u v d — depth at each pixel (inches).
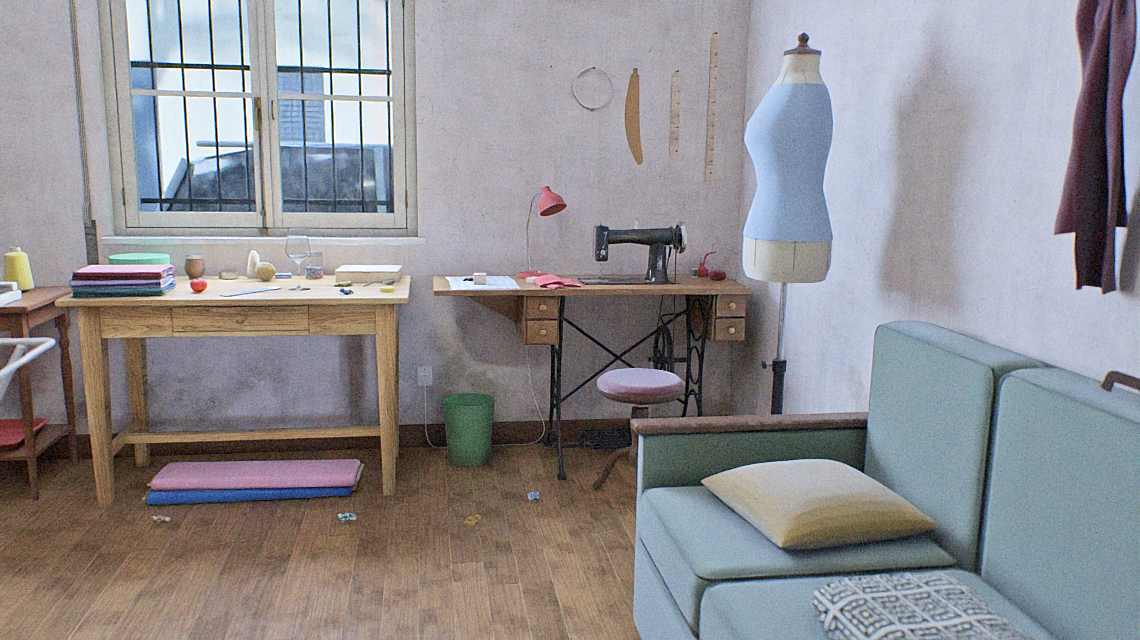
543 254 153.25
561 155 150.69
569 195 152.13
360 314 127.63
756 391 150.29
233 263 145.38
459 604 101.69
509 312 143.56
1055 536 66.16
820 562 75.61
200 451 149.41
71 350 143.81
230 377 148.58
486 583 106.84
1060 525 65.62
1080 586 63.67
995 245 86.59
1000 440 72.40
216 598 102.04
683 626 76.86
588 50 148.27
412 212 149.81
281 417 151.13
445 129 146.90
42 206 139.28
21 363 57.84
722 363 162.09
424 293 151.20
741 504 82.81
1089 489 62.69
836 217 120.15
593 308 156.38
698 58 151.42
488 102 147.21
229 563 110.67
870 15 110.32
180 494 127.91
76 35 135.31
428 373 152.41
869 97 110.82
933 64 96.78
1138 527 58.39
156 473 140.56
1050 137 78.78
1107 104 67.30
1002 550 72.31
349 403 152.54
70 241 140.84
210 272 145.06
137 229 143.39
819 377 125.98
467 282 141.26
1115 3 66.76
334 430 138.87
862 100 112.60
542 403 158.03
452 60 145.11
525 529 122.23
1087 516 62.91
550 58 147.53
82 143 138.14
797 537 75.53
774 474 84.00
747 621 65.64
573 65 148.32
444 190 148.65
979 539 76.46
